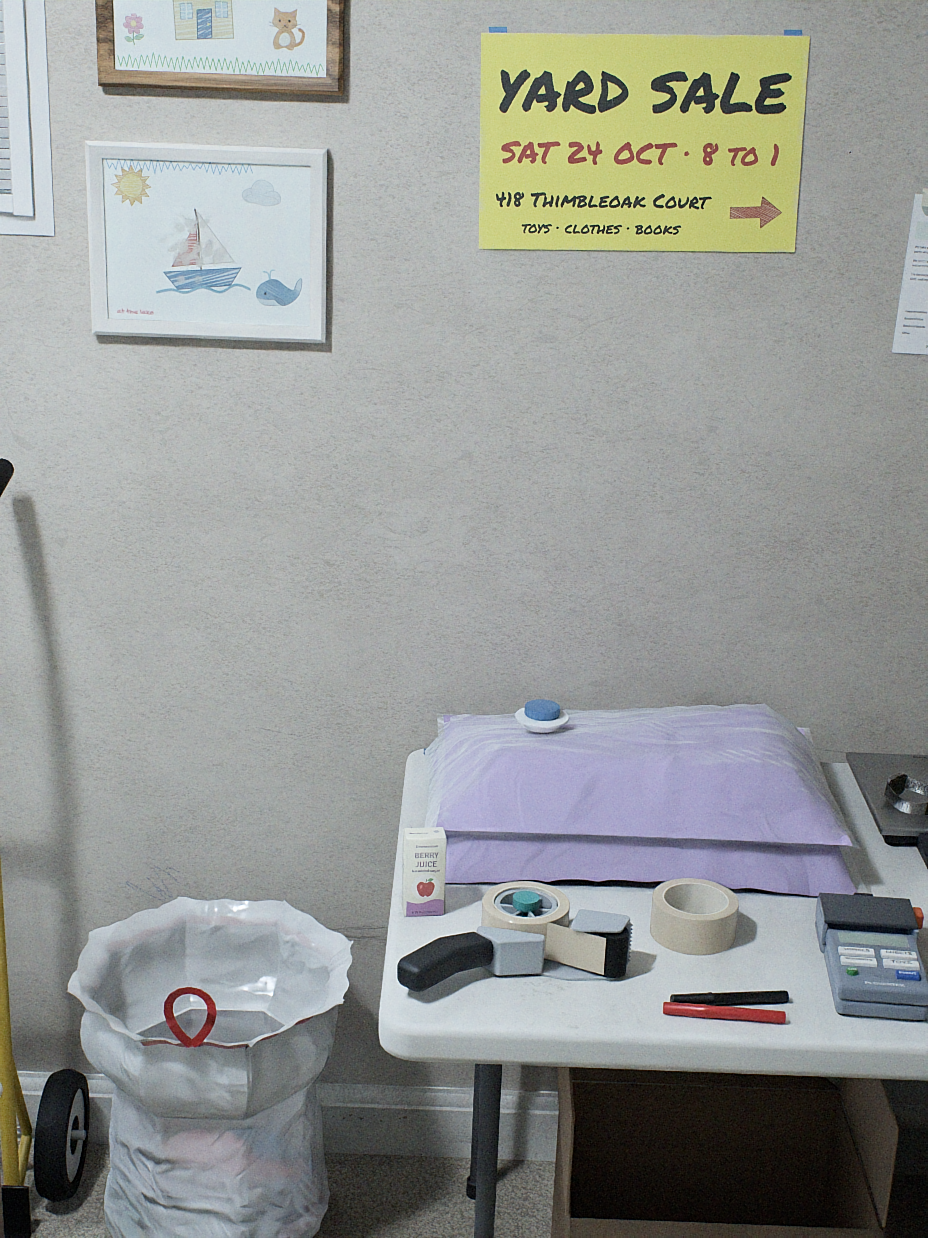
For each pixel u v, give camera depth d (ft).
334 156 7.800
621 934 6.648
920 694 8.633
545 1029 6.376
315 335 8.011
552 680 8.636
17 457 8.290
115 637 8.592
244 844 8.966
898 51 7.616
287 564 8.452
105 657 8.628
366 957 9.180
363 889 9.044
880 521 8.336
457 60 7.655
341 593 8.498
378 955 9.175
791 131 7.729
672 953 6.906
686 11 7.573
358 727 8.736
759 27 7.591
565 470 8.274
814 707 8.665
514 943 6.636
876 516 8.328
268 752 8.789
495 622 8.537
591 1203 8.780
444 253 7.938
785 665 8.592
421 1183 9.325
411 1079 9.430
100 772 8.840
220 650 8.607
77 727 8.758
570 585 8.467
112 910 9.107
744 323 8.026
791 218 7.856
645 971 6.773
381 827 8.922
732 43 7.608
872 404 8.145
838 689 8.631
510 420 8.196
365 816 8.902
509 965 6.666
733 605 8.490
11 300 8.038
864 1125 8.007
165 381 8.156
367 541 8.406
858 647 8.554
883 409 8.153
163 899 9.081
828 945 6.782
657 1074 8.744
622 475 8.278
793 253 7.916
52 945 9.182
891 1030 6.447
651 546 8.395
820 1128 8.610
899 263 7.924
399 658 8.608
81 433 8.246
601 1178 8.728
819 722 8.692
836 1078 9.390
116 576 8.485
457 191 7.844
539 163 7.791
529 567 8.439
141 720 8.740
